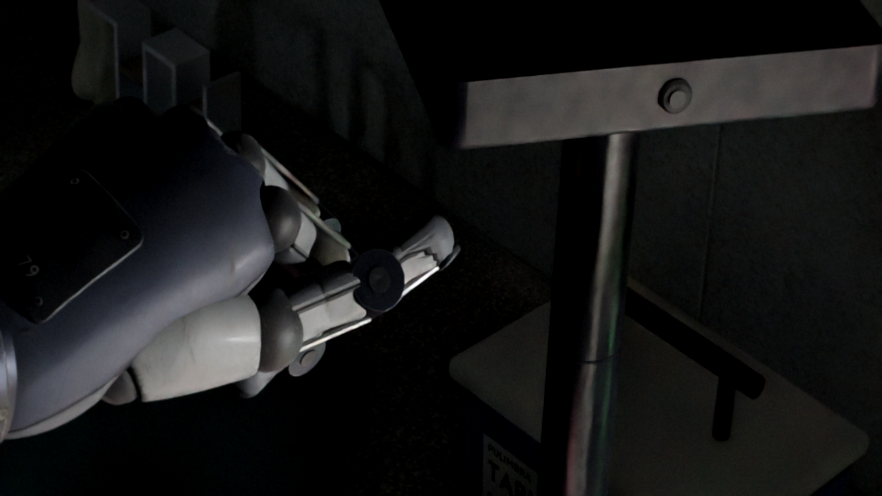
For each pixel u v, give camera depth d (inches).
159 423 49.58
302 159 59.42
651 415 44.87
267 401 50.40
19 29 64.51
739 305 50.48
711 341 46.97
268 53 61.70
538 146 54.13
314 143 60.09
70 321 23.25
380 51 57.75
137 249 23.70
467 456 47.20
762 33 30.01
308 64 60.40
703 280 51.14
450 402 51.34
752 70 29.47
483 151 55.82
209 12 63.32
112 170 24.33
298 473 48.51
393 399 51.33
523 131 29.02
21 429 23.33
